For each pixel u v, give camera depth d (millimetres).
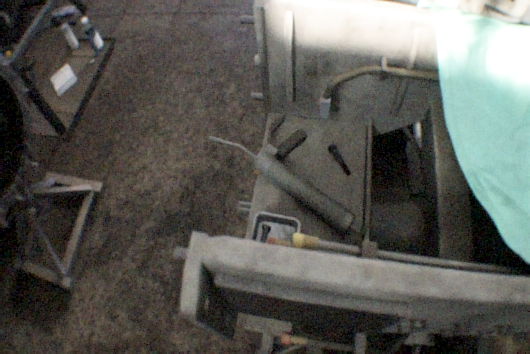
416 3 1490
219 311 677
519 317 508
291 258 498
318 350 1661
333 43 835
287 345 1695
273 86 1013
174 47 2729
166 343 1736
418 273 470
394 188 2030
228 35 2732
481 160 677
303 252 502
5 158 1440
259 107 2373
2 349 1730
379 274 475
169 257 1952
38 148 2405
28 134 1455
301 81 972
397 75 815
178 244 1984
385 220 977
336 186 984
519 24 1333
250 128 2302
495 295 440
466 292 449
